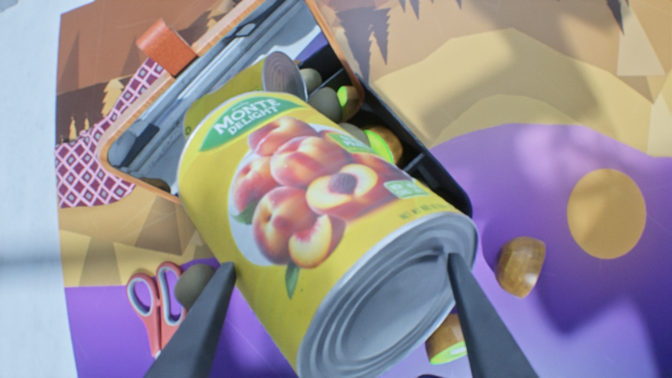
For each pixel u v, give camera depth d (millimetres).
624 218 387
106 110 483
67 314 468
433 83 428
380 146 380
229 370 432
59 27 509
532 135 409
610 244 387
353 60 443
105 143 248
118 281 460
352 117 434
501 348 100
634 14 402
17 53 522
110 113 476
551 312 391
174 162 299
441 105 425
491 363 96
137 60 482
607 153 396
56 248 480
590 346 381
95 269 466
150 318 439
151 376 99
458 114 422
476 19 428
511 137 412
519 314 395
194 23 475
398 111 431
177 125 276
